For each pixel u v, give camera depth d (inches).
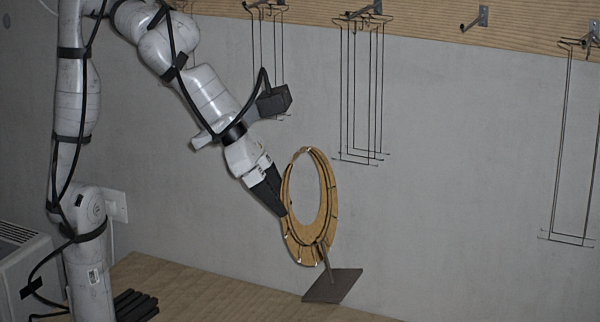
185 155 76.88
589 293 63.59
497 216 64.98
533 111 60.62
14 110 85.55
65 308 68.56
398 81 64.74
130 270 80.50
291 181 72.60
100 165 82.37
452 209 66.57
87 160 82.98
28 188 88.86
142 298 72.81
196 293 76.69
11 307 79.42
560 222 62.69
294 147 71.21
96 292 65.48
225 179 75.77
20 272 80.01
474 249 66.94
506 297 67.15
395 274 71.22
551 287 64.96
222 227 77.97
